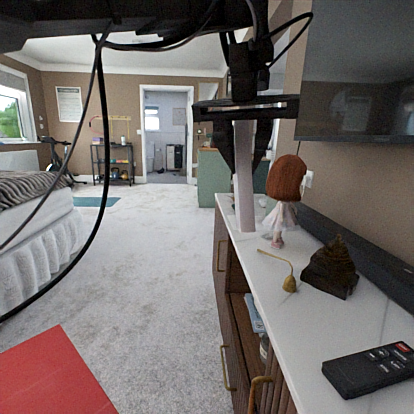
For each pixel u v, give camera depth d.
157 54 3.905
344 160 0.939
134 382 1.033
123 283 1.723
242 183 0.376
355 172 0.874
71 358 0.381
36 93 4.587
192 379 1.053
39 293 0.225
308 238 0.841
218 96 4.908
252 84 0.312
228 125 0.356
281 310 0.481
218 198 1.365
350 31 0.742
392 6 0.586
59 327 0.441
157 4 0.189
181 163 7.258
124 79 4.774
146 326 1.339
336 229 0.765
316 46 0.946
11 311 0.207
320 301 0.511
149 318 1.399
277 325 0.442
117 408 0.933
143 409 0.932
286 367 0.361
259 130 0.326
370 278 0.575
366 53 0.671
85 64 4.579
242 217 0.374
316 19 0.951
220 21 0.246
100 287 1.670
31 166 4.351
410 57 0.534
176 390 1.005
